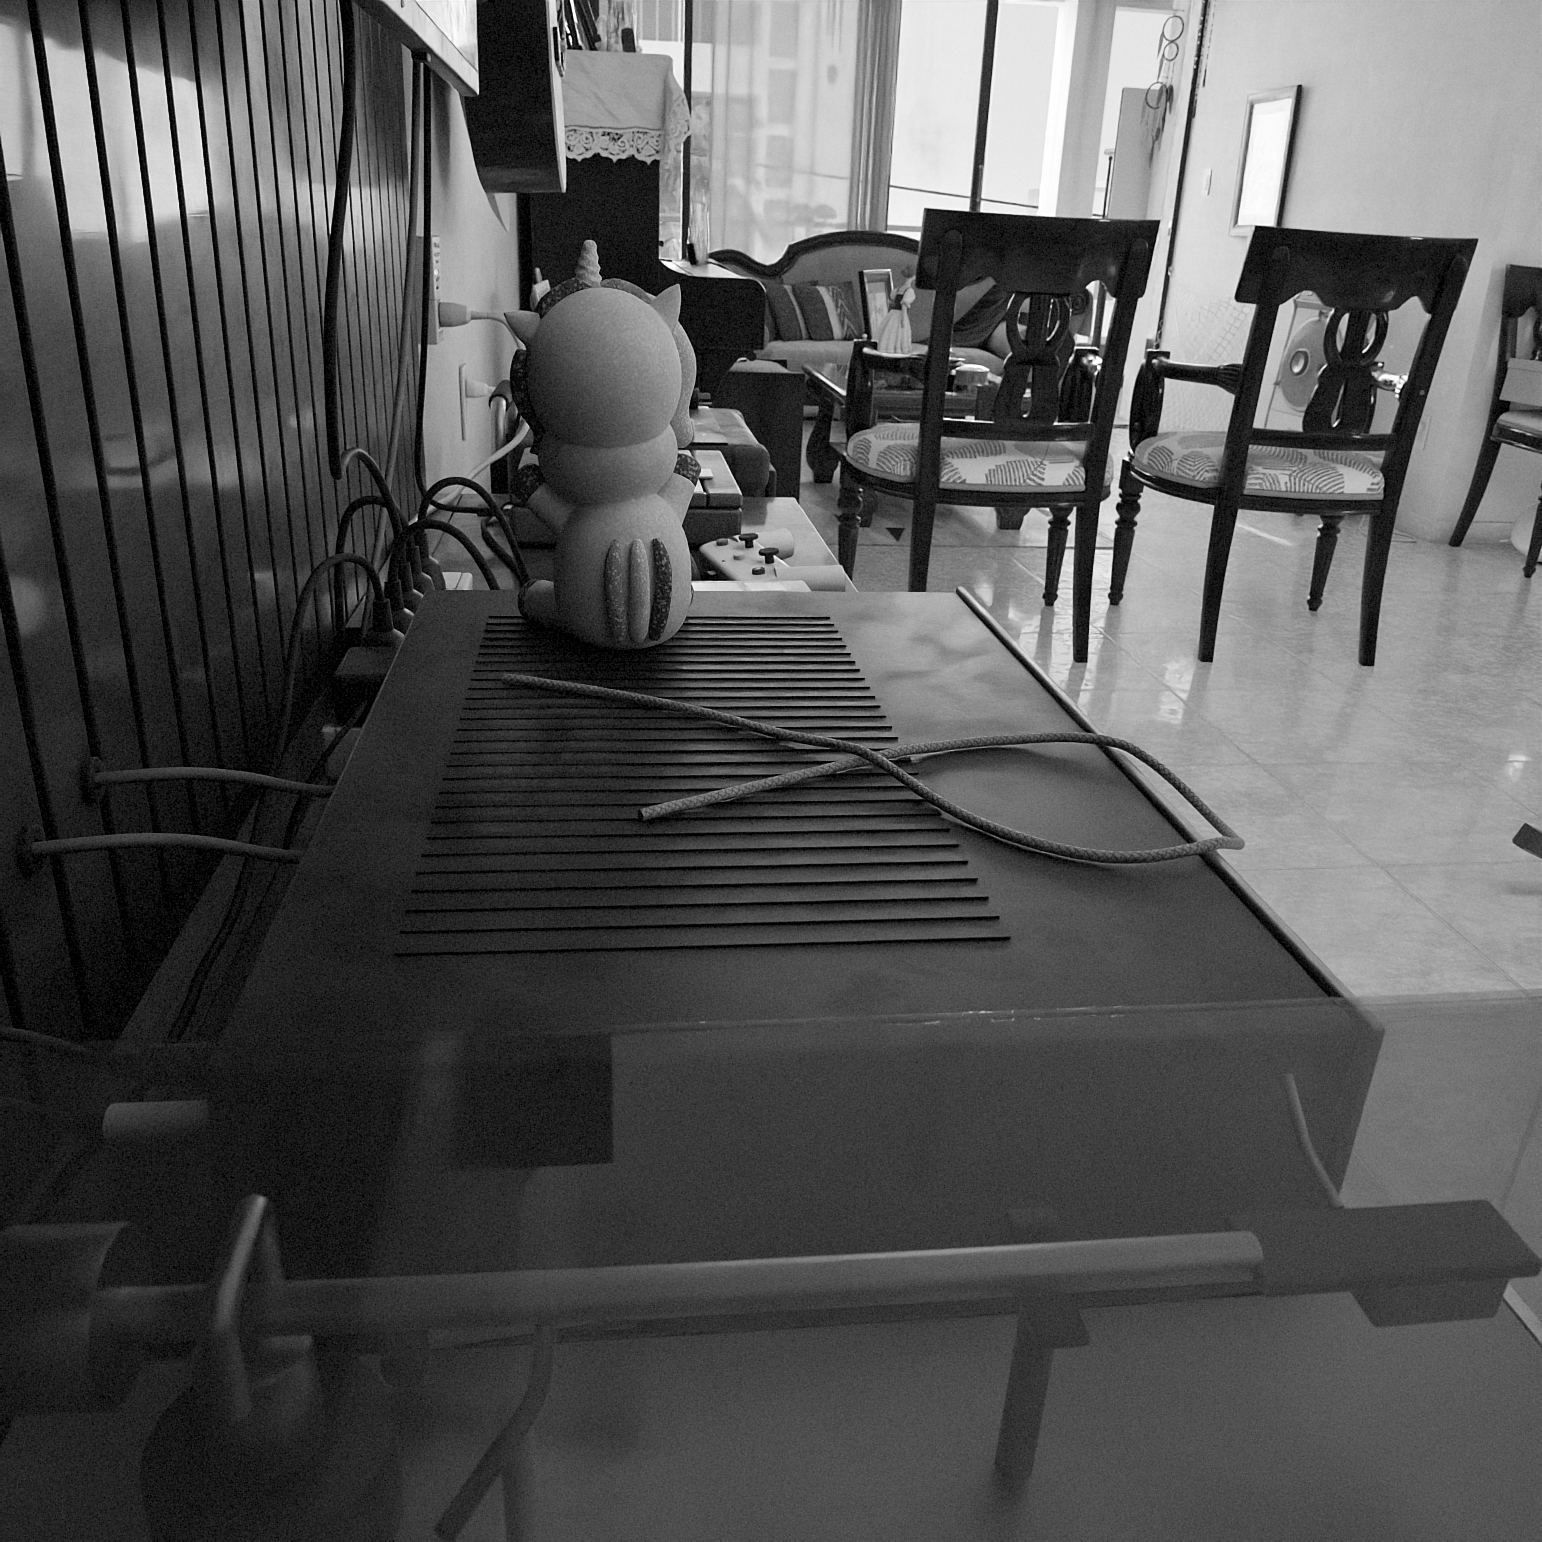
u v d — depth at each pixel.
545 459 0.527
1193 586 3.725
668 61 3.250
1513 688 2.972
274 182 0.773
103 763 0.505
